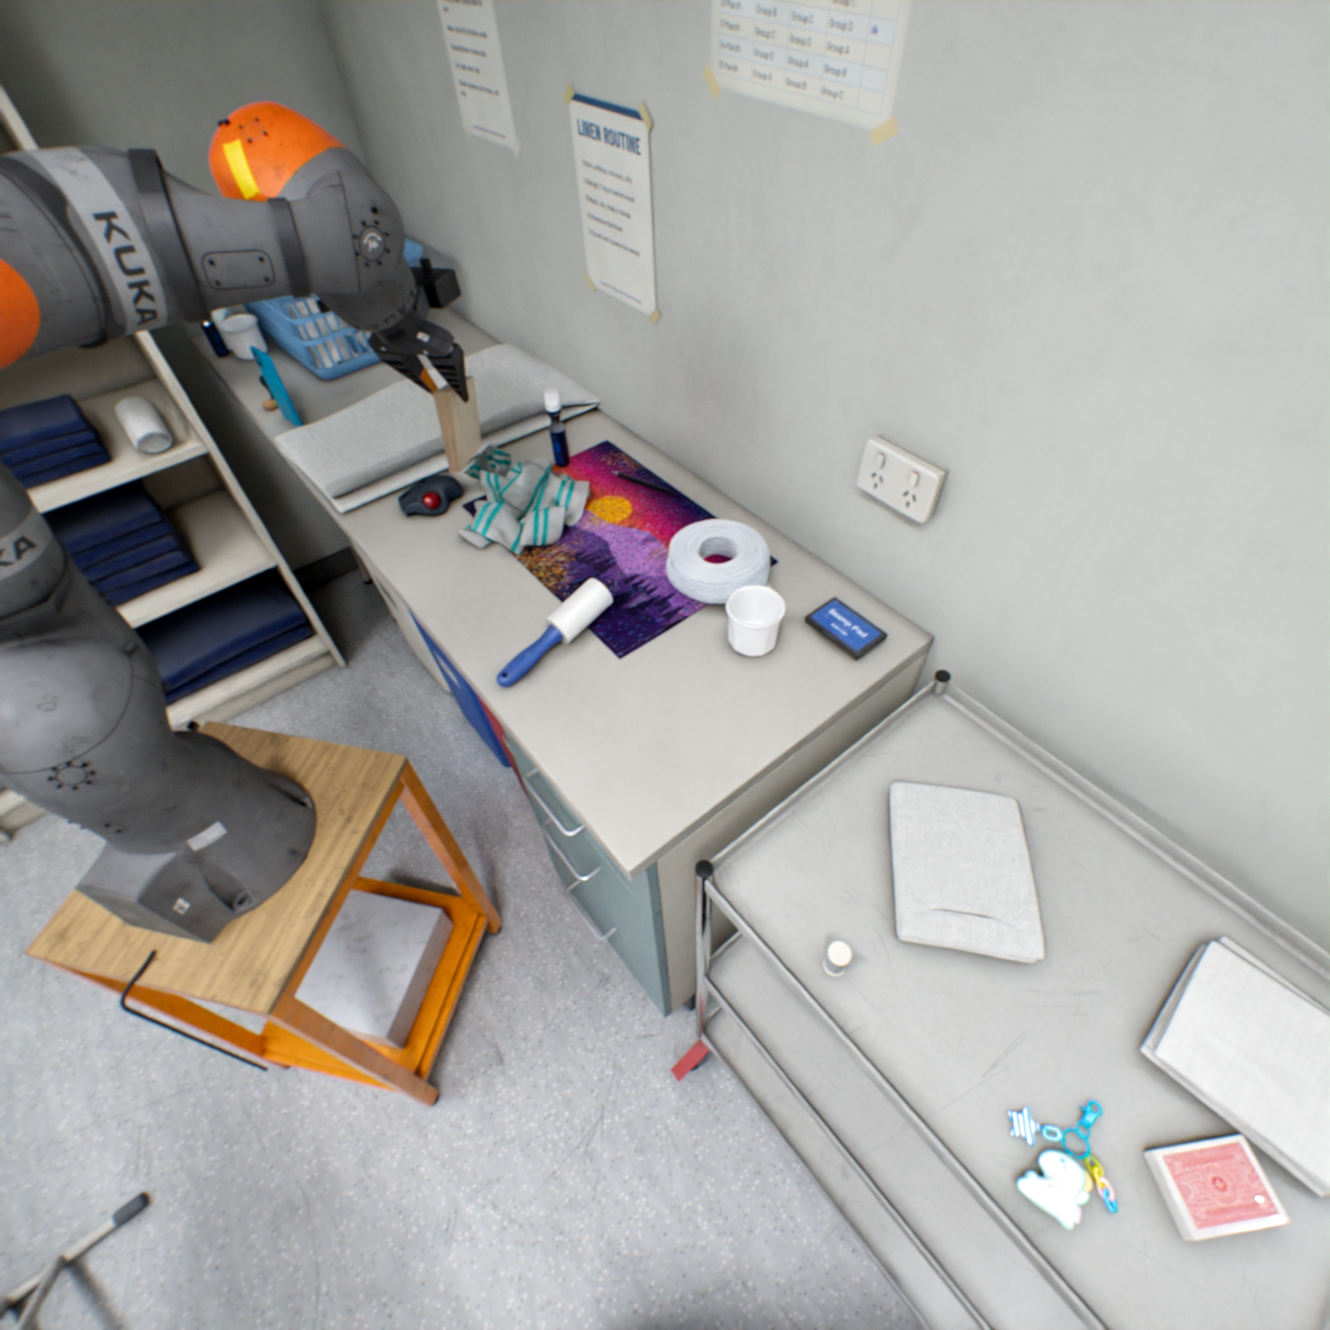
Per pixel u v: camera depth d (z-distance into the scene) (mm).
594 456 1448
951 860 846
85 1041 1582
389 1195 1389
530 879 1801
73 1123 1481
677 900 1057
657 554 1243
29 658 707
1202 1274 623
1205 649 783
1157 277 645
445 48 1336
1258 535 686
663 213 1104
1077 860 872
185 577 1872
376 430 1498
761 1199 1370
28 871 1850
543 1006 1605
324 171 647
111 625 773
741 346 1119
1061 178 664
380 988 1401
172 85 1572
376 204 668
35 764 695
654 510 1327
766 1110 1346
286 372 1716
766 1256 1316
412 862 1839
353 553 2387
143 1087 1521
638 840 893
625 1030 1569
